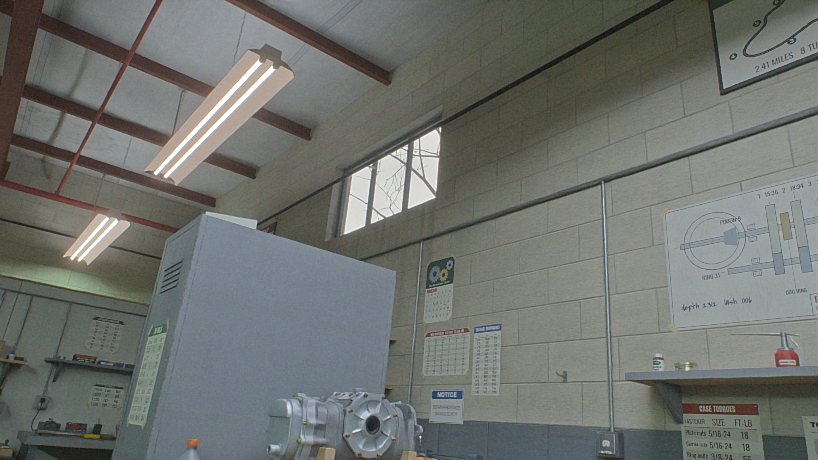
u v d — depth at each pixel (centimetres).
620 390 251.8
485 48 410.8
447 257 376.2
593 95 315.0
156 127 660.2
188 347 195.8
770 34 242.1
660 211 261.6
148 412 192.0
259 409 206.5
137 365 222.3
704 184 248.3
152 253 847.7
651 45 293.0
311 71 525.1
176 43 502.9
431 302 375.8
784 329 207.4
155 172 515.6
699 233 243.7
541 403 283.3
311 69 522.4
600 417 255.7
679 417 225.1
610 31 307.5
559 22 355.0
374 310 248.7
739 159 239.1
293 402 183.2
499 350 315.6
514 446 288.8
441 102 436.7
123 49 522.1
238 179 775.4
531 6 382.2
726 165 242.9
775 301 212.4
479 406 315.6
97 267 796.4
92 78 567.3
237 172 726.1
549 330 292.5
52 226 772.8
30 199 763.5
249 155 703.9
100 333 516.6
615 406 251.5
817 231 208.0
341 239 501.8
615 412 250.7
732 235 232.2
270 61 349.7
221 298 207.0
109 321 523.5
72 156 747.4
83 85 581.8
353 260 247.7
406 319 392.3
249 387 206.0
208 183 797.1
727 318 224.4
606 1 327.8
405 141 446.2
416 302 385.9
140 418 197.3
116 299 531.3
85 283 782.4
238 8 455.8
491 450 299.9
